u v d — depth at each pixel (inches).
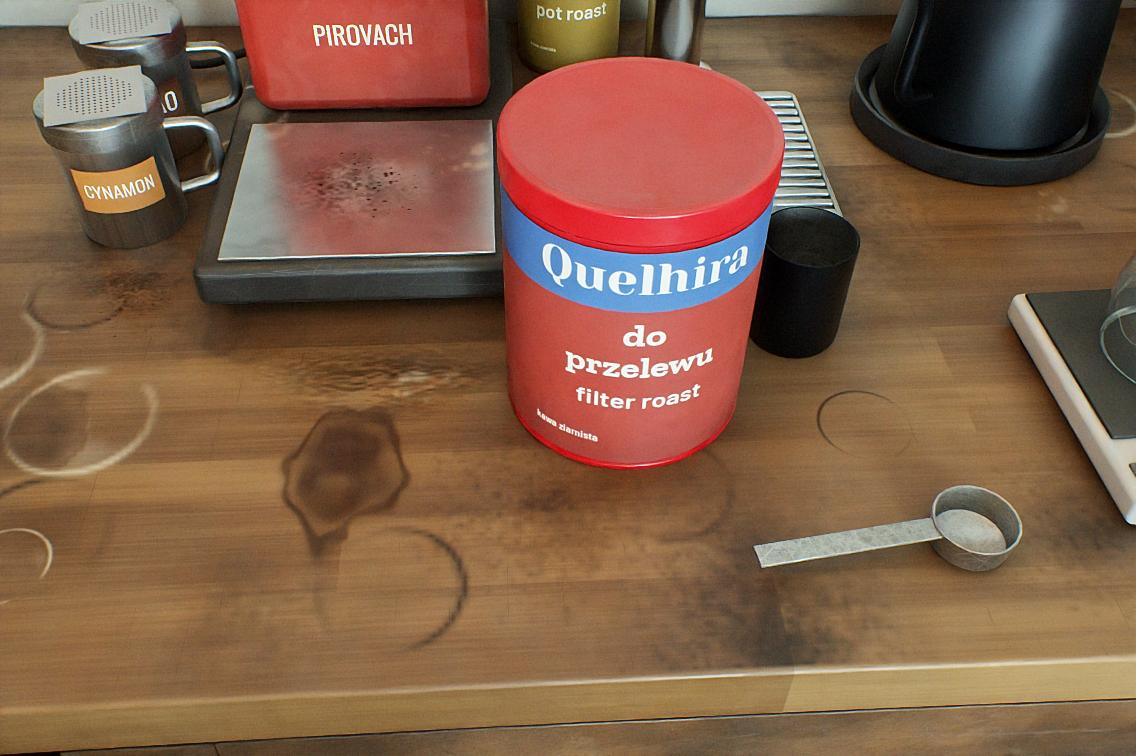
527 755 20.98
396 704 19.06
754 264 19.90
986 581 20.48
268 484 21.92
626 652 19.31
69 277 26.38
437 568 20.52
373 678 18.90
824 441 22.91
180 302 25.79
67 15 35.05
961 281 26.67
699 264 18.60
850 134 31.26
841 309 24.18
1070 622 19.88
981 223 28.33
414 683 18.84
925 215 28.56
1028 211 28.72
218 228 25.28
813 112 32.08
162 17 28.13
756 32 35.48
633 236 17.89
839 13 36.53
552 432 22.24
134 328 25.13
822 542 20.16
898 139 29.92
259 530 21.11
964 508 21.44
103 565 20.50
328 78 27.87
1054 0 26.82
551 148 18.99
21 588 20.13
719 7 36.11
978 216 28.55
